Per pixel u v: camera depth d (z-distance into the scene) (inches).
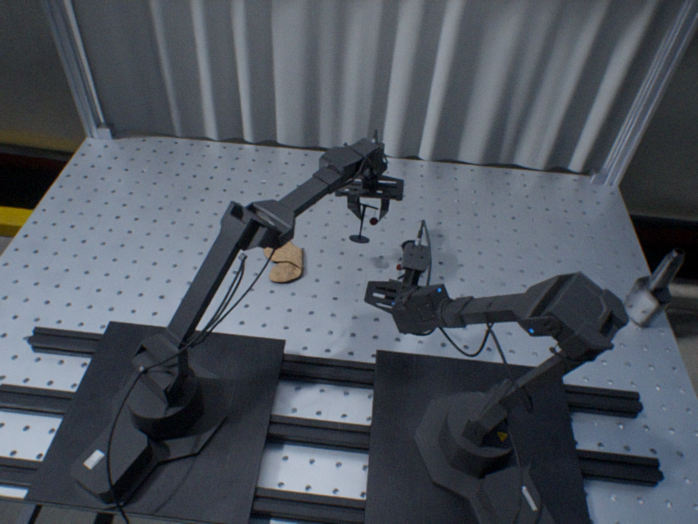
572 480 39.48
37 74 75.87
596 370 48.01
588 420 44.75
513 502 36.17
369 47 58.92
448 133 65.37
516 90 60.76
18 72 76.09
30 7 67.80
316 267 55.07
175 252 55.79
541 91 60.71
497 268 55.83
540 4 54.16
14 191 204.65
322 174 42.46
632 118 60.22
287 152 67.83
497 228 59.99
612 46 56.75
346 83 62.48
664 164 74.46
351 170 43.81
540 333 27.68
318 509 37.76
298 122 66.30
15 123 85.97
